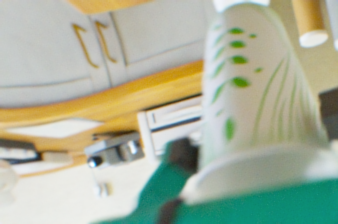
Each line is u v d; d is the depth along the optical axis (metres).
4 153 0.973
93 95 0.779
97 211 1.612
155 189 0.138
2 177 1.106
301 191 0.087
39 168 1.302
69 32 0.795
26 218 1.675
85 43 0.787
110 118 0.956
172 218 0.106
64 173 1.599
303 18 0.668
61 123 0.854
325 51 1.333
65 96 0.820
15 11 0.803
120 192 1.575
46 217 1.661
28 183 1.635
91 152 1.144
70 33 0.795
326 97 0.110
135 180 1.552
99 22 0.753
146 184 0.139
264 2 0.208
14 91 0.834
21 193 1.650
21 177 1.610
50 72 0.820
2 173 1.109
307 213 0.083
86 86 0.808
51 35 0.802
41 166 1.260
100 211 1.610
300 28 0.686
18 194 1.652
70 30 0.794
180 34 0.760
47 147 1.170
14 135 0.942
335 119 0.107
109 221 0.128
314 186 0.086
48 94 0.825
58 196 1.628
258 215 0.091
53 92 0.822
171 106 0.928
